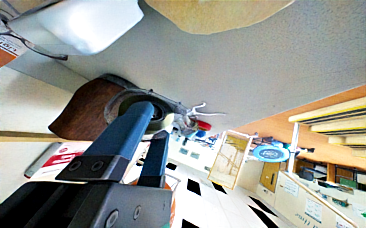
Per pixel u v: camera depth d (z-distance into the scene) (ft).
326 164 10.820
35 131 0.968
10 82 0.739
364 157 3.430
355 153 3.639
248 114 0.593
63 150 1.135
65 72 0.921
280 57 0.243
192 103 0.725
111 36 0.199
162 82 0.571
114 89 0.650
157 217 0.167
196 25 0.216
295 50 0.220
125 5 0.194
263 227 8.837
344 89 0.265
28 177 0.993
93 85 0.622
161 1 0.197
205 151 22.306
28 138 0.840
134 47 0.378
